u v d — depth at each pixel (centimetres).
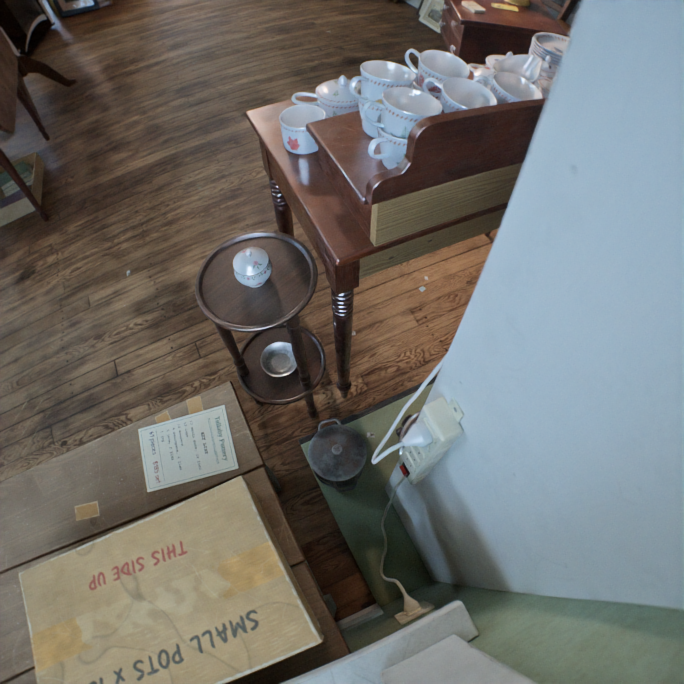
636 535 25.4
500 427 40.5
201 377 137.3
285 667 50.8
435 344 143.7
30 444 124.8
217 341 143.2
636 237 18.1
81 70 240.3
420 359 141.2
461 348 42.1
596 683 20.9
